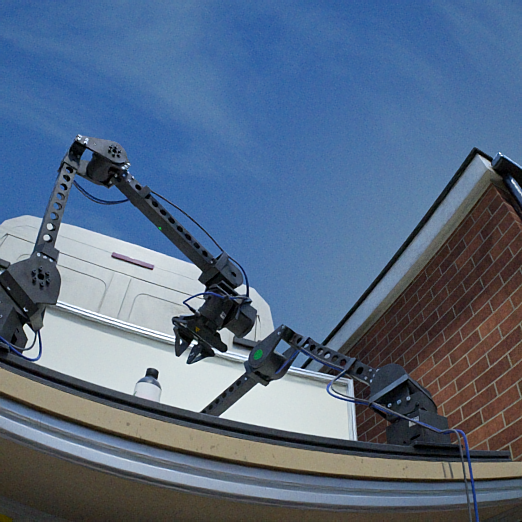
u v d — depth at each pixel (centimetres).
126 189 90.6
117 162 86.9
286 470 49.5
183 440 47.3
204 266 96.5
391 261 261.3
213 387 184.7
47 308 179.2
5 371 43.7
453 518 80.7
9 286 53.6
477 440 148.3
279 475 49.0
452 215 212.7
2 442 57.2
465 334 181.8
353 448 56.1
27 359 51.7
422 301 226.1
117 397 49.2
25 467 66.9
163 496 64.9
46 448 41.3
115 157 87.2
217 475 47.3
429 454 58.9
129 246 260.8
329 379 206.9
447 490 54.3
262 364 101.9
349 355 289.7
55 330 173.3
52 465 61.0
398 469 53.7
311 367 333.7
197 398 177.8
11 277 54.2
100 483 64.3
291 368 204.1
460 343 183.2
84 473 60.9
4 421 40.2
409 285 244.5
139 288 241.4
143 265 253.6
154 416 49.3
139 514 81.6
